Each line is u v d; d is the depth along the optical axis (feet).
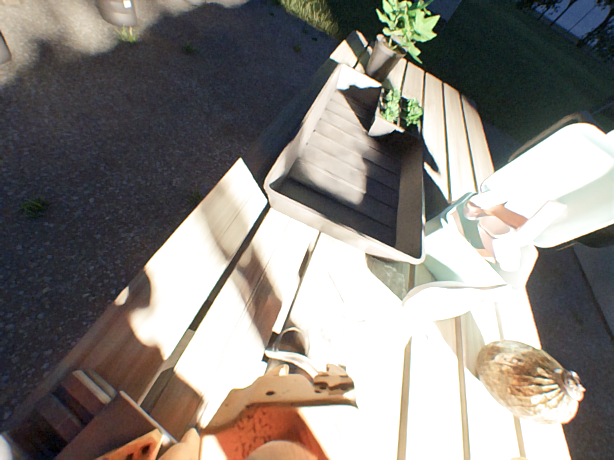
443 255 1.240
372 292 1.152
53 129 3.640
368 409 0.882
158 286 0.861
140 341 0.764
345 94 2.124
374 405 0.896
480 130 2.828
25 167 3.223
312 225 1.189
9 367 2.255
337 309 1.046
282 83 6.578
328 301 1.052
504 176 1.447
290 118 1.669
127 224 3.282
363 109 2.091
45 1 5.078
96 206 3.269
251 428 0.264
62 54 4.473
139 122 4.253
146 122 4.305
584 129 1.164
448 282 1.069
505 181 1.452
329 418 0.267
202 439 0.261
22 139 3.404
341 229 1.061
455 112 2.862
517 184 1.417
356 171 1.594
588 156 1.198
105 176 3.530
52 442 0.597
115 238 3.140
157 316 0.814
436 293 1.017
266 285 0.996
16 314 2.457
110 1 5.047
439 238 1.219
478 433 0.972
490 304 1.378
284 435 0.262
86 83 4.308
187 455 0.405
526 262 1.319
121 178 3.597
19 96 3.735
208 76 5.623
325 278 1.106
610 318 5.748
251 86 6.003
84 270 2.846
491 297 1.132
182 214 3.625
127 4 5.247
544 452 1.024
